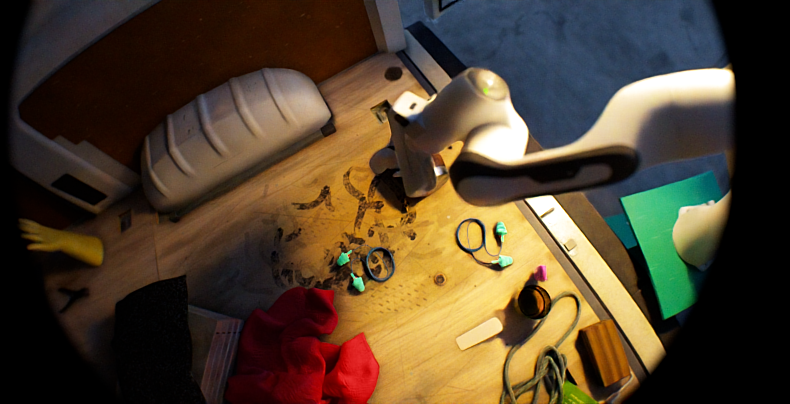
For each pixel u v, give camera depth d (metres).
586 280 0.771
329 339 0.820
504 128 0.505
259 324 0.848
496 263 0.828
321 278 0.905
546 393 0.656
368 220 0.960
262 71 1.106
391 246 0.909
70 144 0.965
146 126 1.060
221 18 0.927
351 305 0.853
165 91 1.007
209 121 1.011
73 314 0.995
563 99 1.686
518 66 1.851
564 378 0.674
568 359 0.680
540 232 0.851
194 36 0.927
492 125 0.512
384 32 1.193
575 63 1.778
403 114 0.582
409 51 1.311
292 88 1.094
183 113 1.057
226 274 0.968
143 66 0.913
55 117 0.870
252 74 1.101
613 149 0.360
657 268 0.724
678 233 0.730
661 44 1.711
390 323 0.811
